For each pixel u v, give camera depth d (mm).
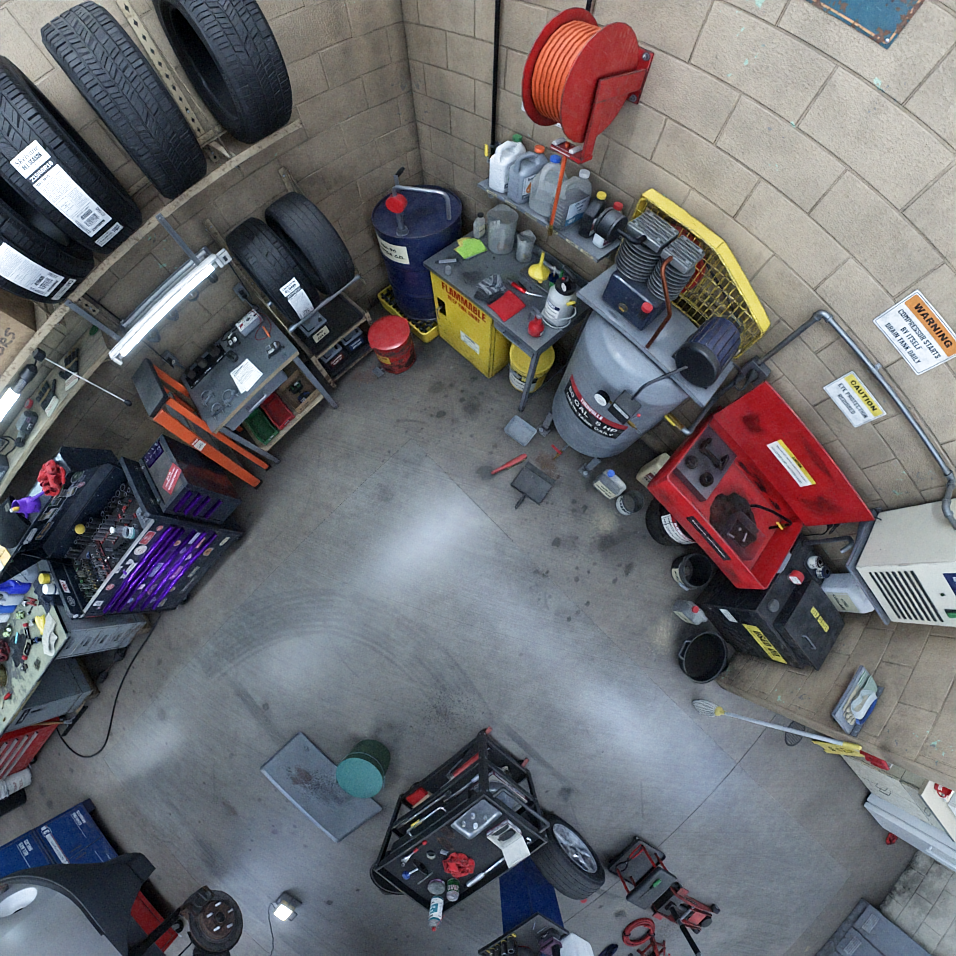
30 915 443
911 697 984
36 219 759
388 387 2850
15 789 1774
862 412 1107
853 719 1131
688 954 1767
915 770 796
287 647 2431
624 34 647
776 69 564
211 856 1974
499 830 1436
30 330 812
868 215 666
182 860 1937
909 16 287
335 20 975
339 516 2640
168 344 1743
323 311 2482
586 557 2590
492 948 1116
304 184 1644
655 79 819
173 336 1735
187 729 2240
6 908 447
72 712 2181
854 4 338
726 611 2076
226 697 2323
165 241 1301
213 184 1272
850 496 1259
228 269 1720
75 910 532
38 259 612
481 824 1451
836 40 417
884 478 1172
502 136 1485
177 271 1463
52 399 1153
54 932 445
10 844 1225
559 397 2207
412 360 2832
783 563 1709
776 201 870
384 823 2141
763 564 1798
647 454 2751
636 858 1982
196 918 825
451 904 1307
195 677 2345
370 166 1838
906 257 649
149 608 2003
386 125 1648
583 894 1519
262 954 1746
